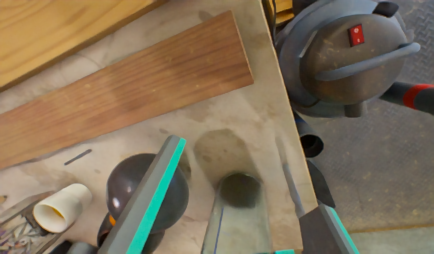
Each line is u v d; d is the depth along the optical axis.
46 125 0.313
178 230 0.366
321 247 0.091
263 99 0.257
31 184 0.396
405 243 1.126
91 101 0.283
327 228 0.093
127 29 0.258
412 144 1.046
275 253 0.535
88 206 0.389
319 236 0.094
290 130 0.264
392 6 0.418
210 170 0.308
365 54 0.423
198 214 0.344
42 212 0.336
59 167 0.367
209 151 0.297
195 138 0.294
